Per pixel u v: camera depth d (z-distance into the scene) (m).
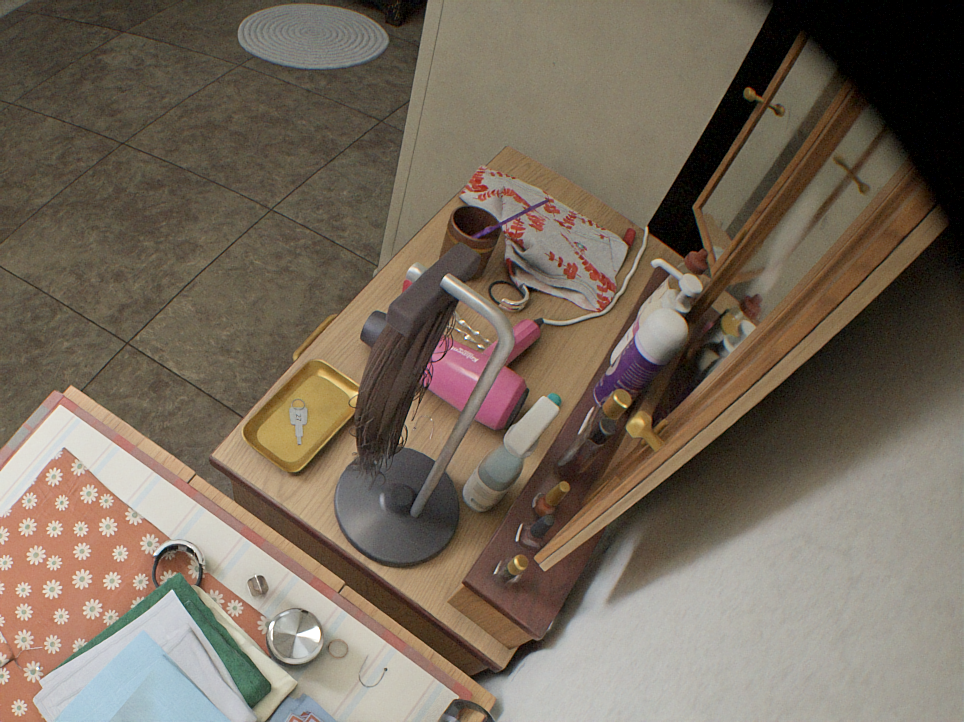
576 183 1.006
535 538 0.659
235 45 2.050
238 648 0.679
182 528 0.727
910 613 0.168
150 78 2.000
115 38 2.091
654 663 0.399
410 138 1.167
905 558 0.184
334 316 0.945
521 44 0.808
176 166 1.865
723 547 0.392
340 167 1.856
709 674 0.315
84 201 1.836
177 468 0.753
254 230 1.789
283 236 1.782
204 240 1.783
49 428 0.757
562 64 0.796
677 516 0.530
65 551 0.721
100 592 0.710
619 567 0.620
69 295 1.745
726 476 0.457
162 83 1.989
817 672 0.216
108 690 0.661
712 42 0.573
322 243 1.775
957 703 0.123
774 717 0.231
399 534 0.778
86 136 1.920
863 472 0.246
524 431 0.626
